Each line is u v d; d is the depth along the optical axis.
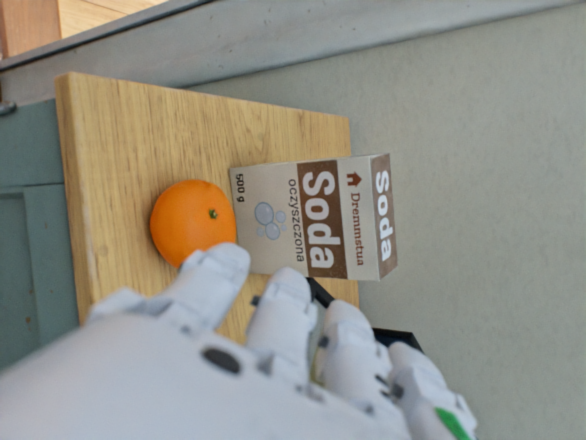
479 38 0.576
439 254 0.631
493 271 0.597
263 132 0.485
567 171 0.543
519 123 0.563
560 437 0.577
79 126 0.313
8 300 0.411
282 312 0.108
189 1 0.772
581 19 0.520
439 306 0.638
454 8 0.559
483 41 0.574
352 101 0.673
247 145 0.463
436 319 0.643
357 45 0.638
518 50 0.556
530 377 0.588
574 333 0.557
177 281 0.099
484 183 0.591
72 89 0.310
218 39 0.766
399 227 0.656
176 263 0.349
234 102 0.447
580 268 0.546
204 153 0.412
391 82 0.640
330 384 0.101
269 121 0.495
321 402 0.067
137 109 0.352
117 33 0.887
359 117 0.670
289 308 0.113
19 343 0.409
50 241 0.354
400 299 0.667
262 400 0.054
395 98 0.639
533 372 0.585
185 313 0.083
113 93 0.335
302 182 0.398
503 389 0.606
